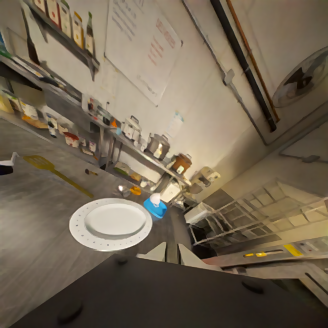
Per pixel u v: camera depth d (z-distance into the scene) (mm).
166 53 1110
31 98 1442
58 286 194
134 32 1025
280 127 1571
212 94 1335
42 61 1192
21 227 222
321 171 1263
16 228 216
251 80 1207
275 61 1123
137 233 367
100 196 419
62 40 1082
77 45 1009
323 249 703
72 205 323
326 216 1071
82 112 1056
